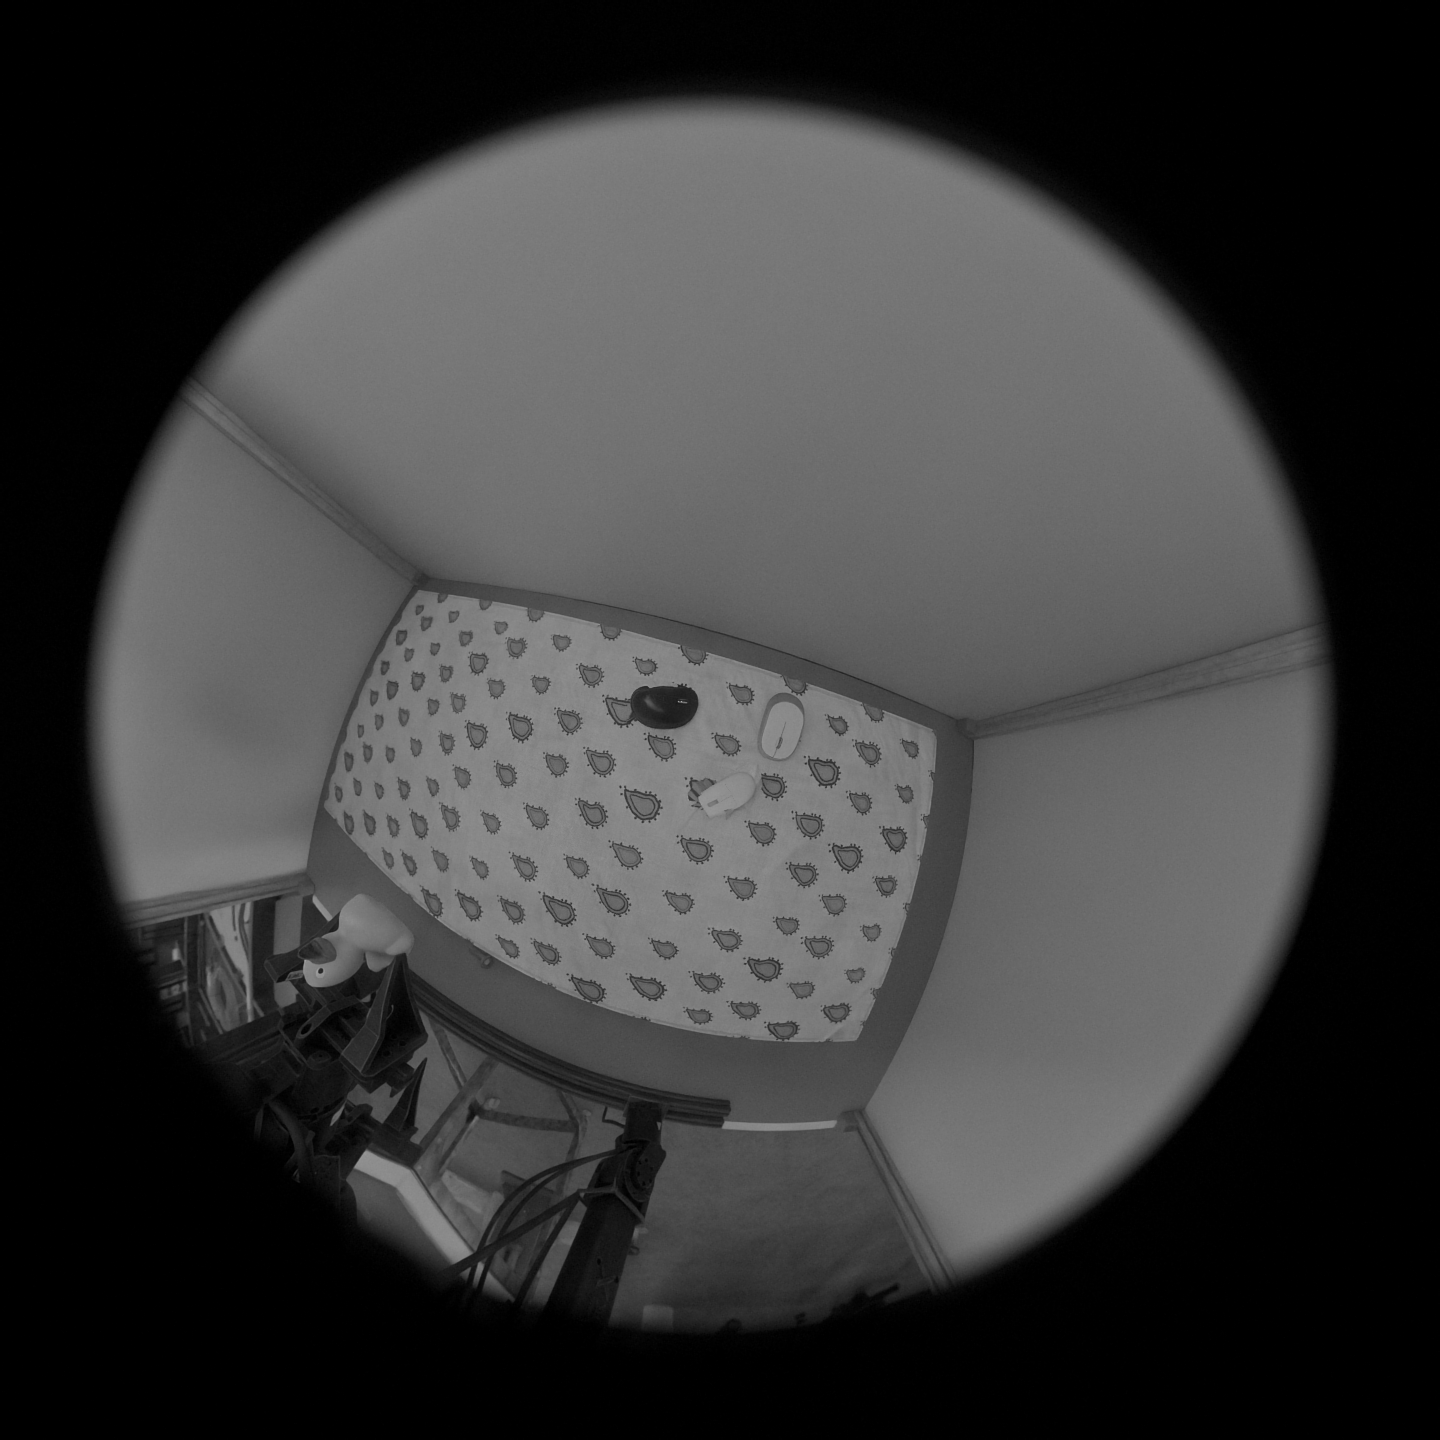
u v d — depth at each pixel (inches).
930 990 10.12
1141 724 4.55
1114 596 3.46
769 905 12.25
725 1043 9.68
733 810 13.40
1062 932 5.31
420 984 8.33
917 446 3.81
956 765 14.80
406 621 15.54
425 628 15.41
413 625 15.45
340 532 8.56
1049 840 7.85
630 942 11.31
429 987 8.50
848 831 13.44
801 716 13.84
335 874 9.51
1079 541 3.21
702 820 13.31
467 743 13.45
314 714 10.20
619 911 11.76
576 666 15.11
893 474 4.74
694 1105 7.61
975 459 3.35
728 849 12.98
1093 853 5.46
